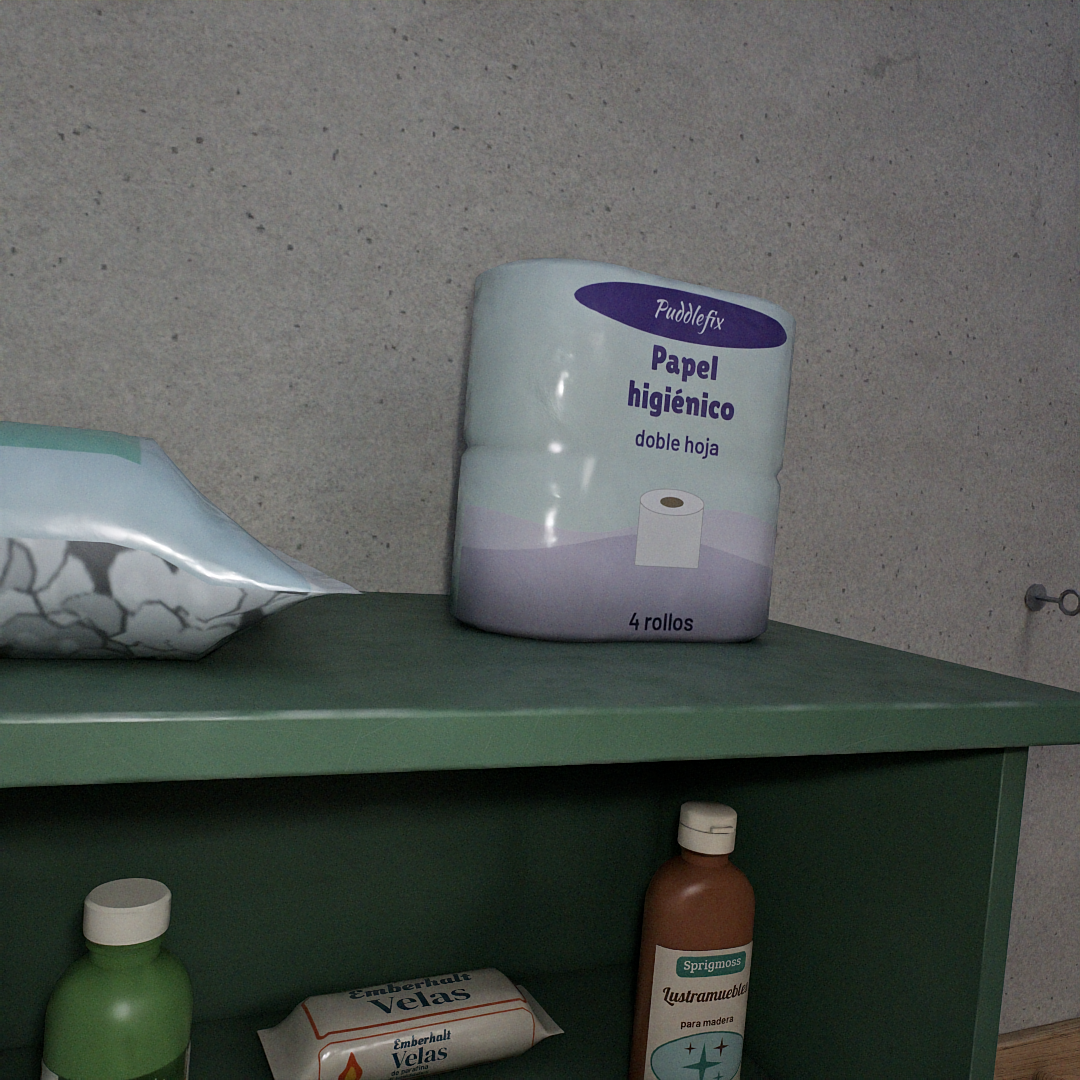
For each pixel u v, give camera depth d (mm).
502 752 338
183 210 612
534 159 707
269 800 652
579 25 714
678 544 537
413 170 670
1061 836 997
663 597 535
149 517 339
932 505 891
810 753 395
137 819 618
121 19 590
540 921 744
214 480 631
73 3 578
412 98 666
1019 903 978
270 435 643
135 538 337
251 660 385
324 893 672
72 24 579
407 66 664
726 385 543
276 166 633
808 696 410
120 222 597
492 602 509
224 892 644
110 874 614
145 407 611
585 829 755
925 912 530
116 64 590
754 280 793
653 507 527
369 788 680
